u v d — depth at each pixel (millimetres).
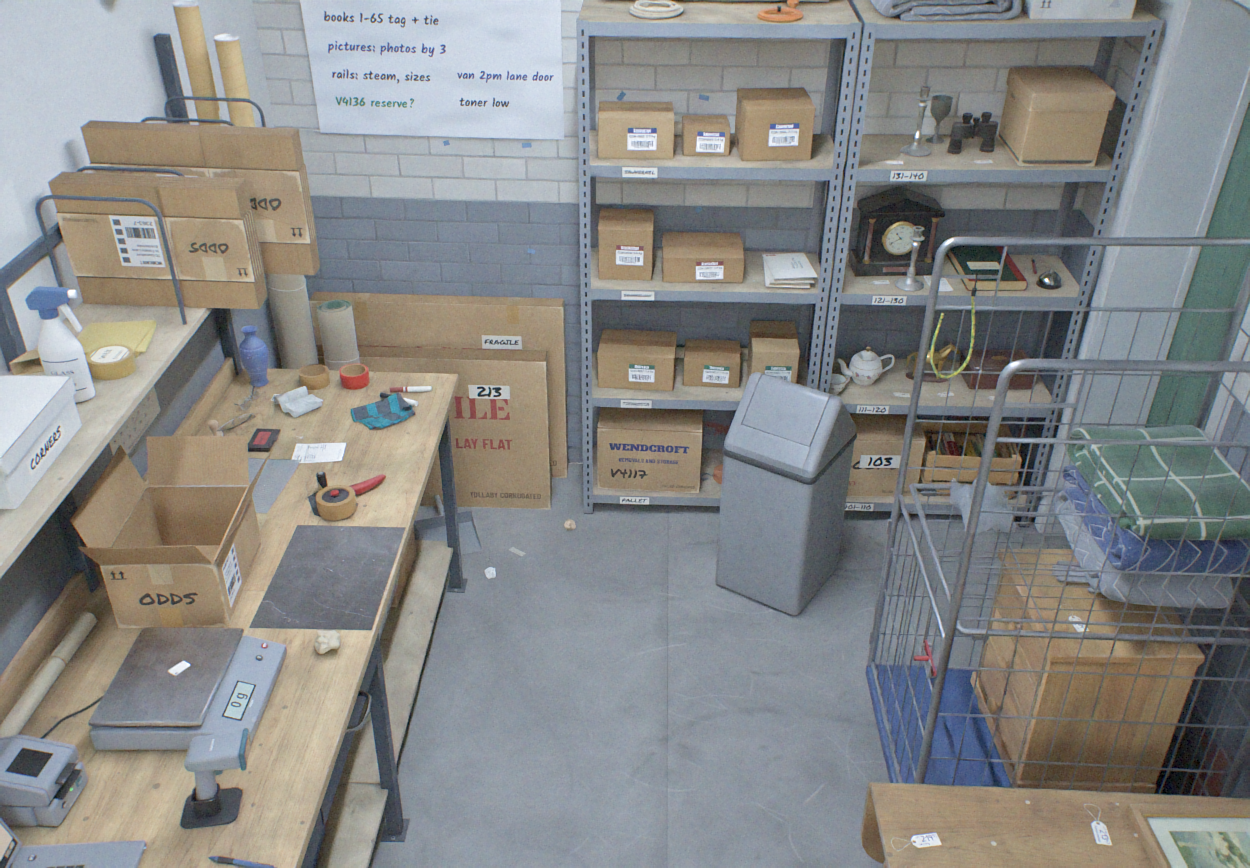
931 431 4905
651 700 3854
